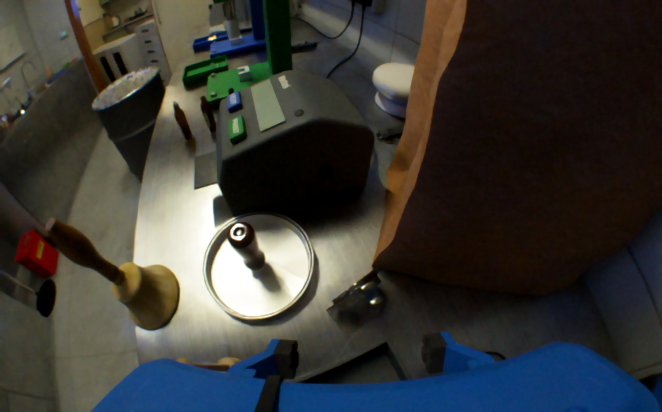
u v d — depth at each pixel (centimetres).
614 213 10.5
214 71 54.5
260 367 10.1
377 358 20.4
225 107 26.6
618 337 15.9
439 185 14.0
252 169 23.4
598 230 12.1
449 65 8.6
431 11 15.7
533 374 5.4
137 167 121.4
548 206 12.9
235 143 22.2
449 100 9.9
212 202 31.2
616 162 7.9
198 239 27.7
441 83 9.4
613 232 11.4
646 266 12.8
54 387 51.9
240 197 25.8
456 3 7.9
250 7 59.2
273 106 23.8
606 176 9.0
